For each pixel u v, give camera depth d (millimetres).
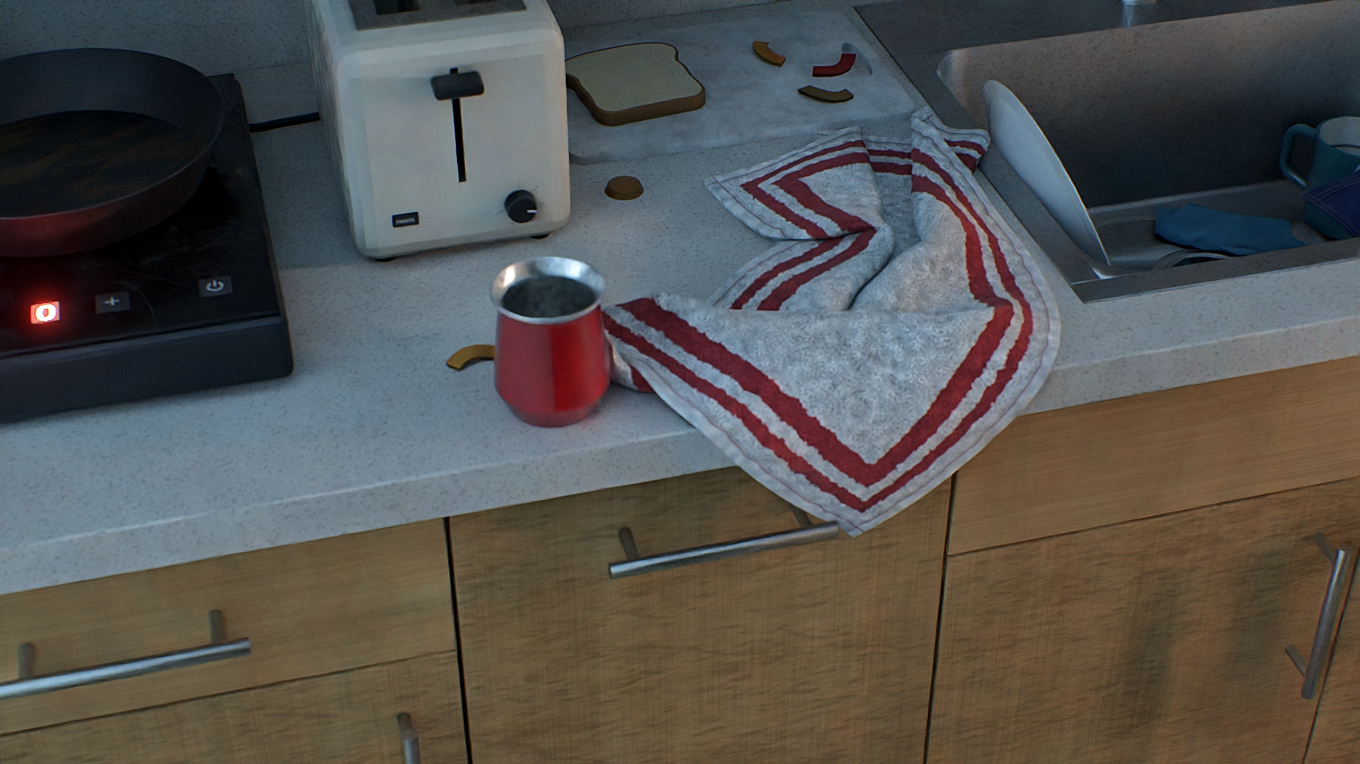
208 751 1449
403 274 1510
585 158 1636
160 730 1425
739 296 1459
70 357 1330
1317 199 1735
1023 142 1611
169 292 1375
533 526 1408
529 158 1487
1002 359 1399
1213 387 1510
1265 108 1931
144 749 1432
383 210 1479
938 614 1583
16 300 1368
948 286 1478
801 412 1367
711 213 1580
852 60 1757
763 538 1420
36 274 1394
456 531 1392
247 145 1540
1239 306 1472
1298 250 1529
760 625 1527
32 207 1457
